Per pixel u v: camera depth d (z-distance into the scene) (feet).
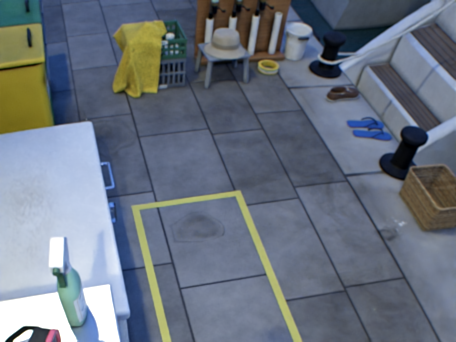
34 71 6.836
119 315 5.081
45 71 7.697
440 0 13.102
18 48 6.809
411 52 13.041
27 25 7.209
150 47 9.382
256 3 10.068
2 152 6.455
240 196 8.529
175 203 8.437
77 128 6.718
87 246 5.551
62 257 3.004
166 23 9.833
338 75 10.712
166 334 7.013
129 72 9.786
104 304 3.824
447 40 12.783
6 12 7.452
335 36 10.081
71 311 3.493
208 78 10.155
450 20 12.905
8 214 5.823
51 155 6.405
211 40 10.539
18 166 6.293
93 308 3.803
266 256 7.795
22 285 5.253
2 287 5.238
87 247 5.543
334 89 10.130
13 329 3.700
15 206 5.895
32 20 7.298
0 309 3.798
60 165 6.295
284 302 7.313
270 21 10.488
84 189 6.051
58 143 6.541
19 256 5.471
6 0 7.668
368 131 9.557
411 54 13.047
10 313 3.778
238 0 9.571
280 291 7.423
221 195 8.542
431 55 12.515
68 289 3.305
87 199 5.956
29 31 6.843
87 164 6.303
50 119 7.763
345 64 13.952
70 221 5.759
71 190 6.042
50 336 3.358
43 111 7.526
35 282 5.274
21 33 7.068
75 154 6.413
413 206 8.240
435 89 12.370
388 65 13.863
